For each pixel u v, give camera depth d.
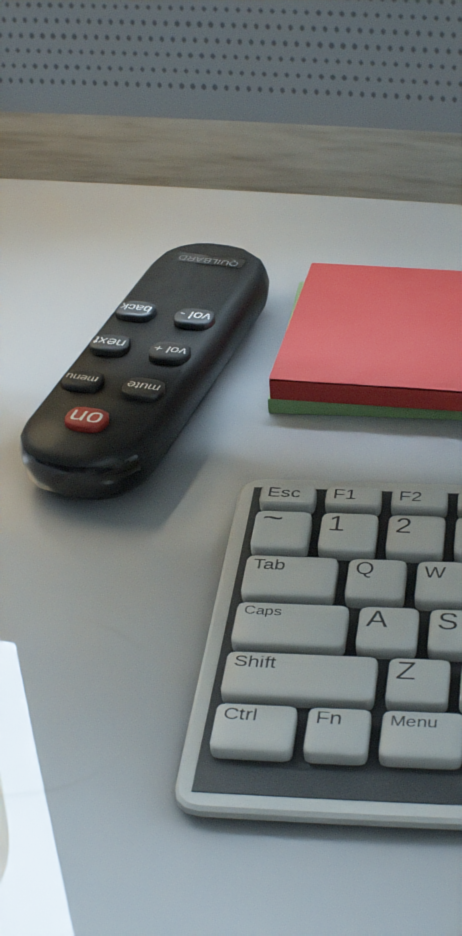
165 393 0.606
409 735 0.485
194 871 0.467
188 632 0.542
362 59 0.580
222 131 0.794
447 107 0.582
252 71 0.591
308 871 0.465
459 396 0.610
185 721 0.512
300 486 0.563
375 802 0.474
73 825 0.482
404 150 0.779
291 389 0.622
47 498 0.599
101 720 0.514
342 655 0.514
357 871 0.463
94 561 0.571
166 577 0.563
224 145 0.798
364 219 0.735
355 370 0.623
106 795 0.491
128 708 0.517
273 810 0.474
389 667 0.504
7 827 0.483
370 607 0.522
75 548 0.577
